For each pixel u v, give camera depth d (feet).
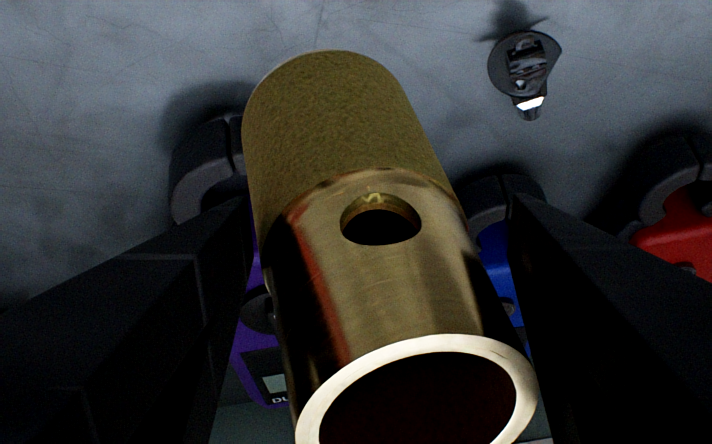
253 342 1.066
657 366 0.203
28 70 0.776
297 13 0.764
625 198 1.044
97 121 0.844
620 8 0.815
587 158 1.013
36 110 0.820
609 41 0.851
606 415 0.272
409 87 0.866
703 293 0.238
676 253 1.051
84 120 0.841
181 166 0.823
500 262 1.039
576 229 0.292
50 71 0.781
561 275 0.278
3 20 0.725
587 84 0.901
